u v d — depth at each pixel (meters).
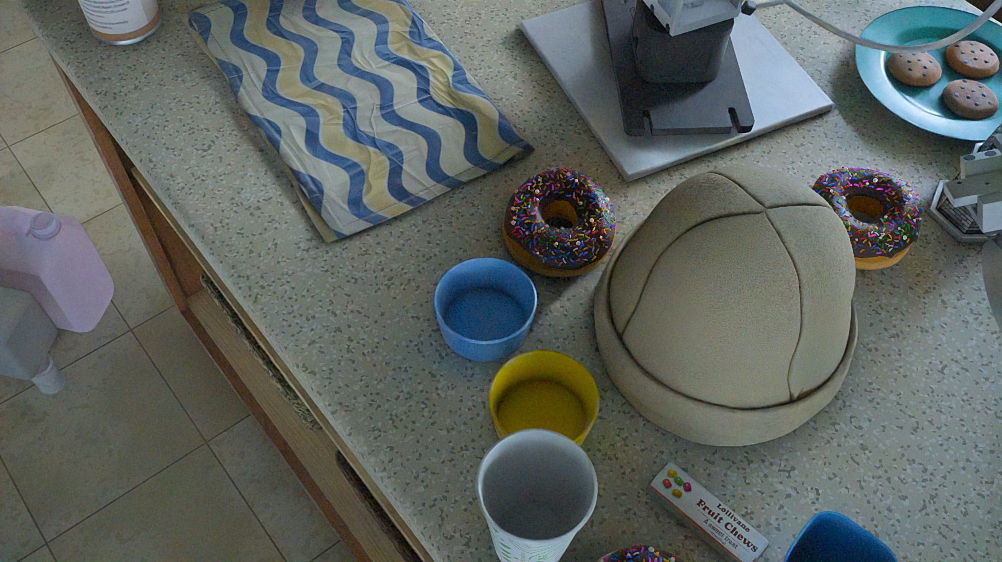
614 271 0.773
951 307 0.832
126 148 0.930
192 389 1.788
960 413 0.773
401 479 0.730
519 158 0.918
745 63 0.987
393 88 0.965
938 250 0.867
